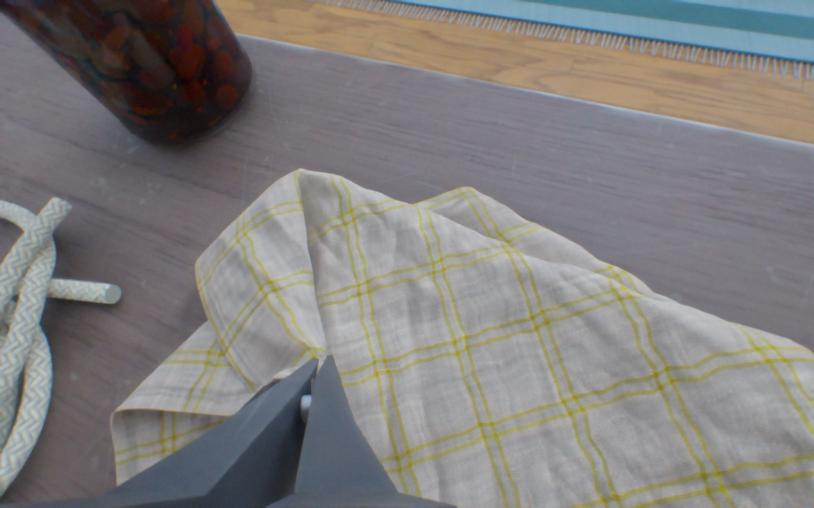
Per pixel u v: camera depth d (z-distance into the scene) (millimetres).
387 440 133
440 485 131
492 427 137
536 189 178
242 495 76
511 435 135
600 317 139
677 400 126
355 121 209
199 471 70
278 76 231
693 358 126
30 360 167
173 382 138
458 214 171
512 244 162
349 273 153
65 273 194
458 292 150
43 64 267
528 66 902
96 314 182
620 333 135
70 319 183
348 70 225
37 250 180
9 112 250
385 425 134
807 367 116
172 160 215
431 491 130
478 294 150
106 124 234
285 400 94
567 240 159
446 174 188
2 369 157
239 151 211
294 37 1053
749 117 773
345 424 84
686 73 836
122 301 183
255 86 230
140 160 218
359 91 218
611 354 136
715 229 160
